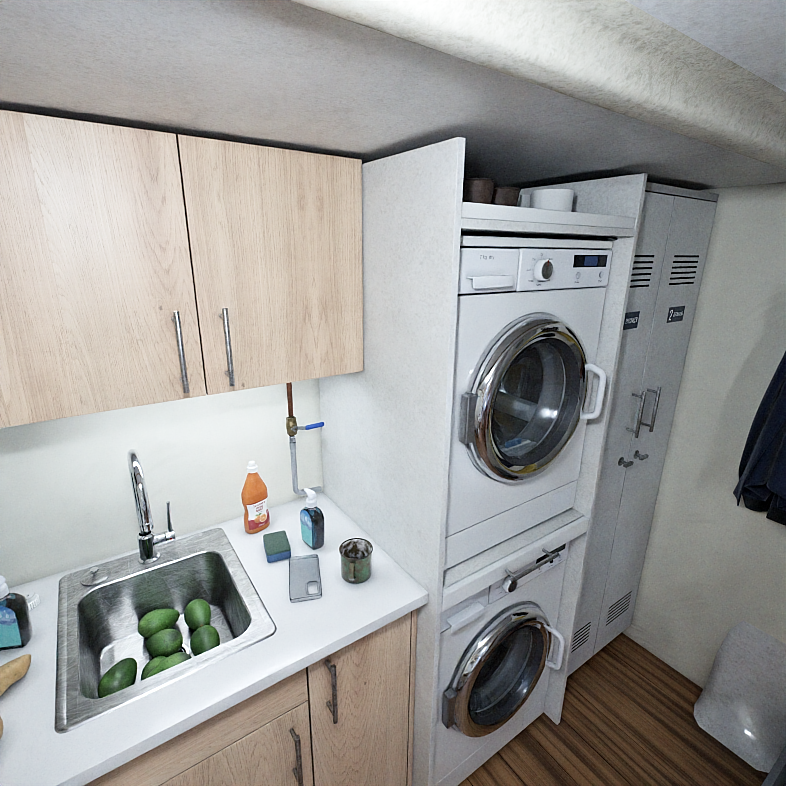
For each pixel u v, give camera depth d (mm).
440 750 1393
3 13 441
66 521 1172
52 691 873
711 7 417
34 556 1150
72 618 1042
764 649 1666
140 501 1006
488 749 1575
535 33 418
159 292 896
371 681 1155
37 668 920
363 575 1158
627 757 1620
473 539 1222
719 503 1716
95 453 1171
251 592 1125
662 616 1974
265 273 1005
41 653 954
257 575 1189
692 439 1759
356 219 1097
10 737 790
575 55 455
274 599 1108
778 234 1450
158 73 588
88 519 1200
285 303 1048
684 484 1810
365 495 1341
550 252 1101
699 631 1853
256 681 897
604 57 475
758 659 1680
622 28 450
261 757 1007
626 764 1598
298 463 1523
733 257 1558
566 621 1609
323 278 1086
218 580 1291
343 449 1416
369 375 1210
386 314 1096
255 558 1254
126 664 1053
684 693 1858
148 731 802
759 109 683
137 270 866
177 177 865
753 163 1129
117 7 428
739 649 1728
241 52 523
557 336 1136
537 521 1383
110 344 871
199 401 1288
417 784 1359
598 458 1401
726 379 1632
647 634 2046
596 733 1700
